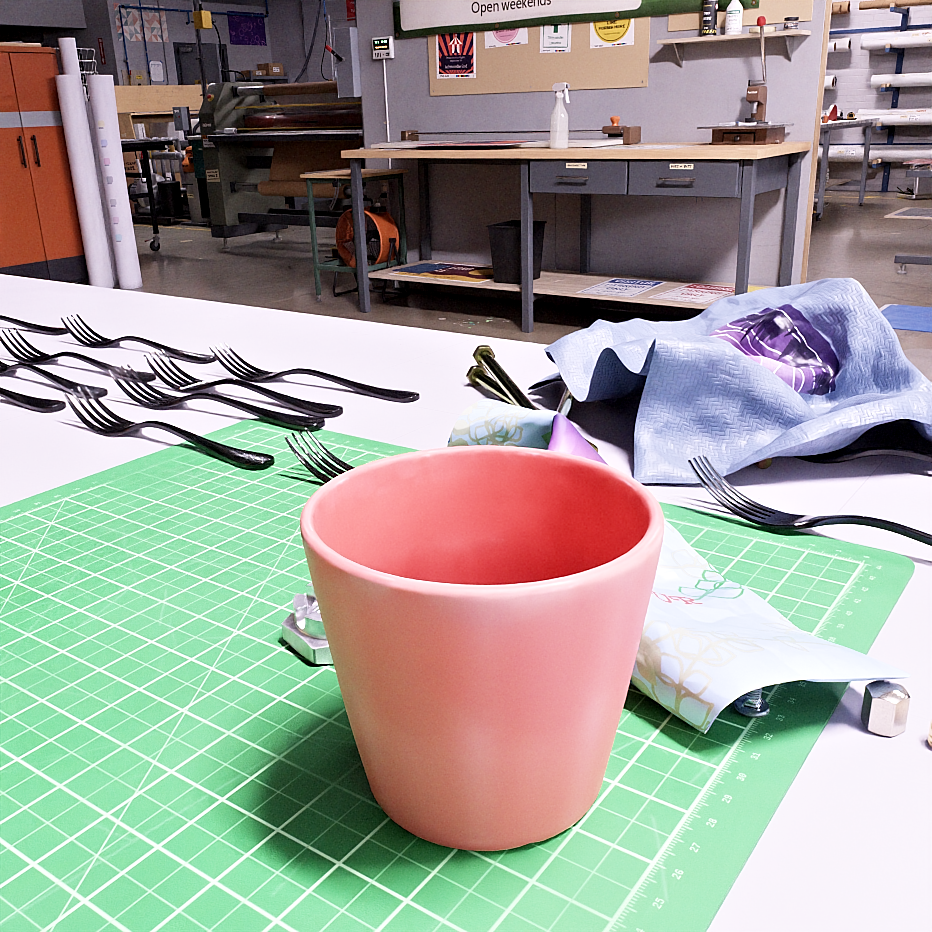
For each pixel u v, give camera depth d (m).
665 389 0.580
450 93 5.585
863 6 10.464
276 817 0.302
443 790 0.271
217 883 0.276
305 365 0.846
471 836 0.279
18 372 0.856
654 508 0.278
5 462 0.631
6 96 5.896
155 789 0.316
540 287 4.968
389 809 0.292
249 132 8.334
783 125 4.365
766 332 0.679
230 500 0.550
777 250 4.759
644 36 4.819
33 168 6.116
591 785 0.289
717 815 0.296
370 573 0.244
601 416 0.681
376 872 0.278
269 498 0.551
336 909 0.266
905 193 10.662
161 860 0.286
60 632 0.415
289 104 7.995
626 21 4.849
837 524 0.474
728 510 0.519
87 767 0.328
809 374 0.648
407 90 5.762
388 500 0.324
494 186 5.608
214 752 0.333
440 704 0.253
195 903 0.270
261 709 0.356
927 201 10.197
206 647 0.399
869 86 11.171
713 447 0.584
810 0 4.329
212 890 0.274
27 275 6.210
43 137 6.131
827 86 11.077
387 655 0.252
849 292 0.659
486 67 5.395
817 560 0.455
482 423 0.476
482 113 5.507
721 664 0.323
